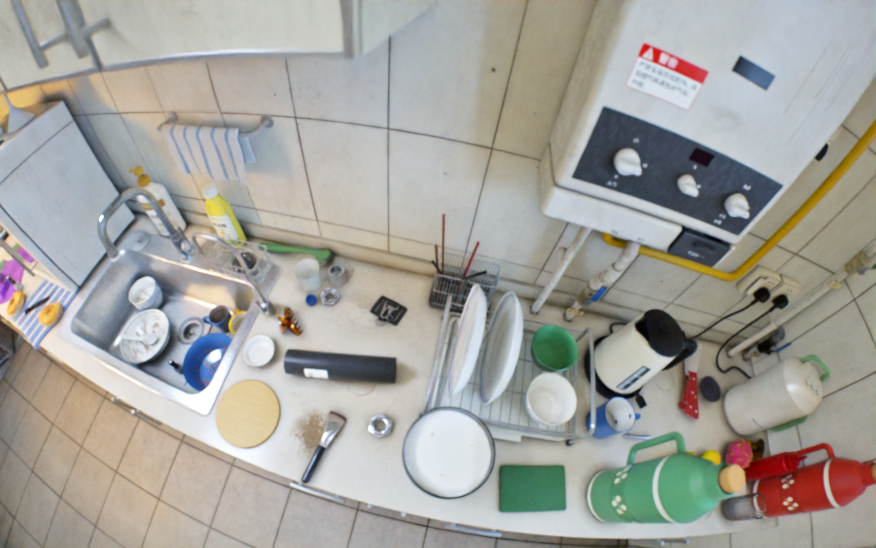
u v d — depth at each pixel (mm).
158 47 205
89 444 1104
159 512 1026
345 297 851
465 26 417
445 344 782
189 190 842
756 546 567
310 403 685
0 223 461
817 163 382
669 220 452
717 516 569
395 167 664
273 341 758
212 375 853
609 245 702
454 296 806
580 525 575
